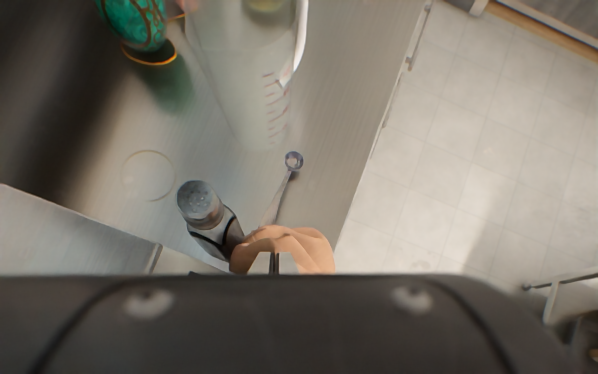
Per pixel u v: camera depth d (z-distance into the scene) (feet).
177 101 0.899
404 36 0.991
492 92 4.222
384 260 3.888
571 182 4.250
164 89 0.897
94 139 0.866
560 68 4.364
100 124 0.871
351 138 0.947
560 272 4.133
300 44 0.802
